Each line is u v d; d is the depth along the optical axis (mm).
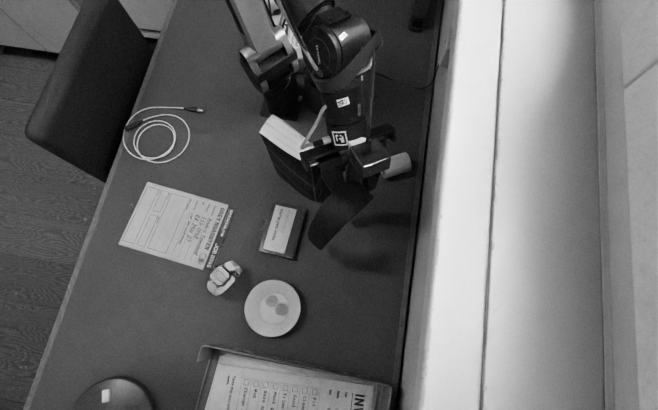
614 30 356
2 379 1316
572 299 316
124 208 715
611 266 309
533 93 372
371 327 656
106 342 648
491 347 305
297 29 360
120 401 602
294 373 623
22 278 1414
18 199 1501
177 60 808
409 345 622
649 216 255
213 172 736
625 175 309
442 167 354
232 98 782
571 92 372
